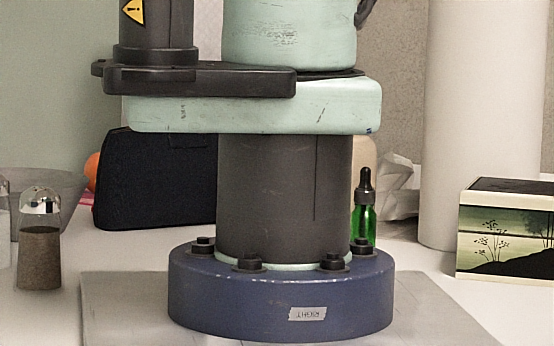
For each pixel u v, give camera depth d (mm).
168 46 1008
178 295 1073
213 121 1026
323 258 1060
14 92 1677
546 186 1333
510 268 1295
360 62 2346
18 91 1684
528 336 1122
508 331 1135
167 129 1025
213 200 1506
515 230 1289
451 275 1324
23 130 1700
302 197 1055
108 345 1015
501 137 1393
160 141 1472
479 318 1172
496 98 1386
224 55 1070
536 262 1288
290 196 1053
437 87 1412
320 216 1063
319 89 1034
